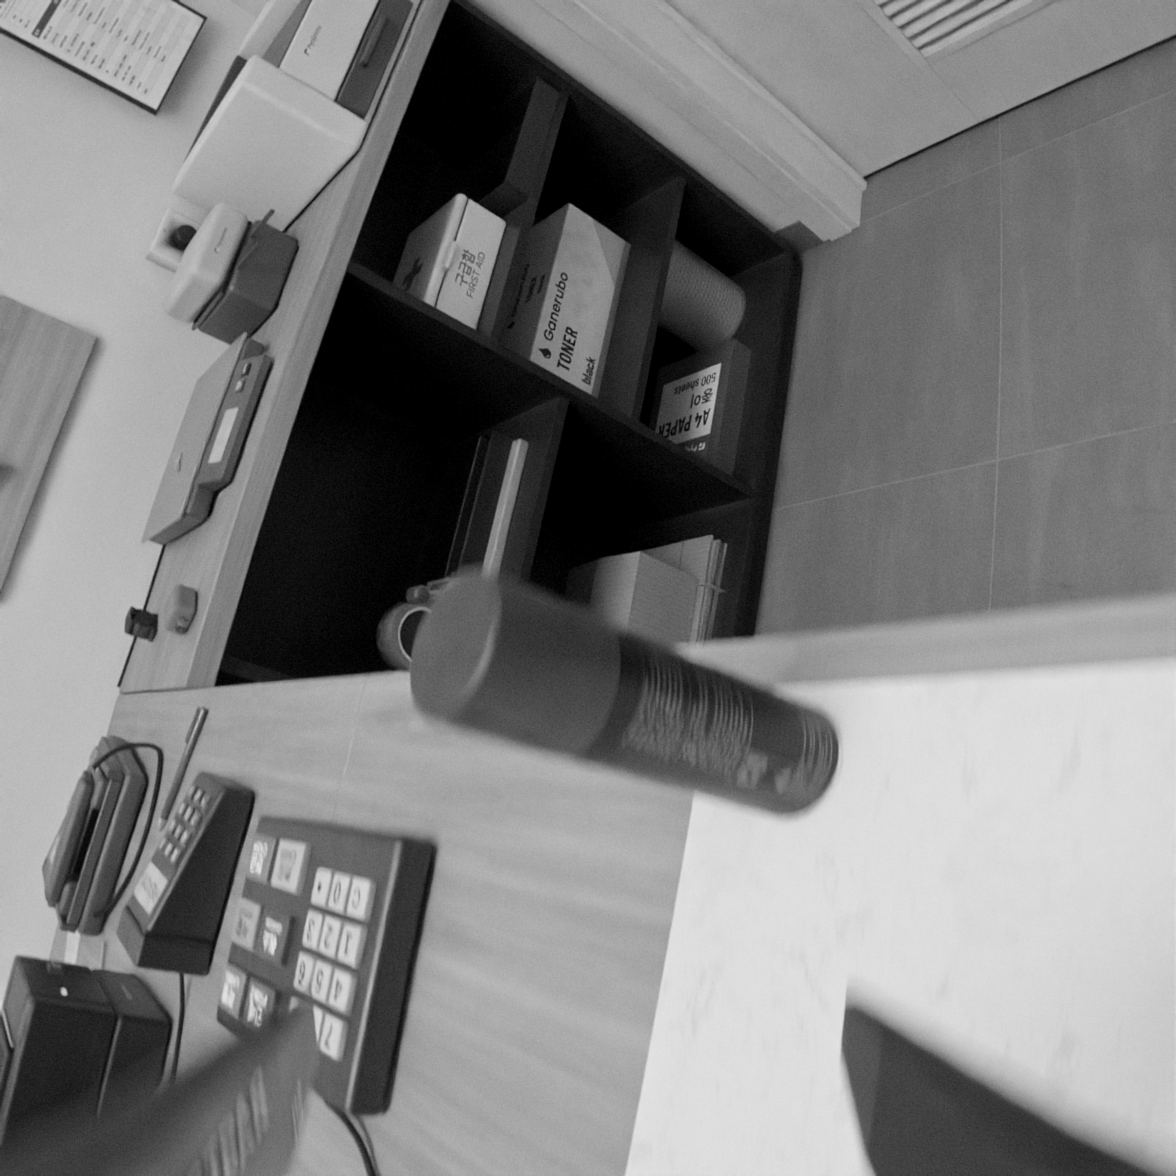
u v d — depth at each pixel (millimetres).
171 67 1400
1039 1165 71
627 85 1579
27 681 1223
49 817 1219
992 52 1462
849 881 305
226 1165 85
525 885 438
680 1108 323
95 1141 73
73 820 975
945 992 265
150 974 820
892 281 1690
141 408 1365
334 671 1506
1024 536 1317
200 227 1301
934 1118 87
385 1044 464
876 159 1770
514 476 1448
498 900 450
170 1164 76
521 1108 388
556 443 1436
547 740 260
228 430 1156
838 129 1717
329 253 1188
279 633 1455
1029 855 260
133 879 954
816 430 1722
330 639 1508
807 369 1794
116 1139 74
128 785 994
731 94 1603
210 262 1233
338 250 1197
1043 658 280
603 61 1535
